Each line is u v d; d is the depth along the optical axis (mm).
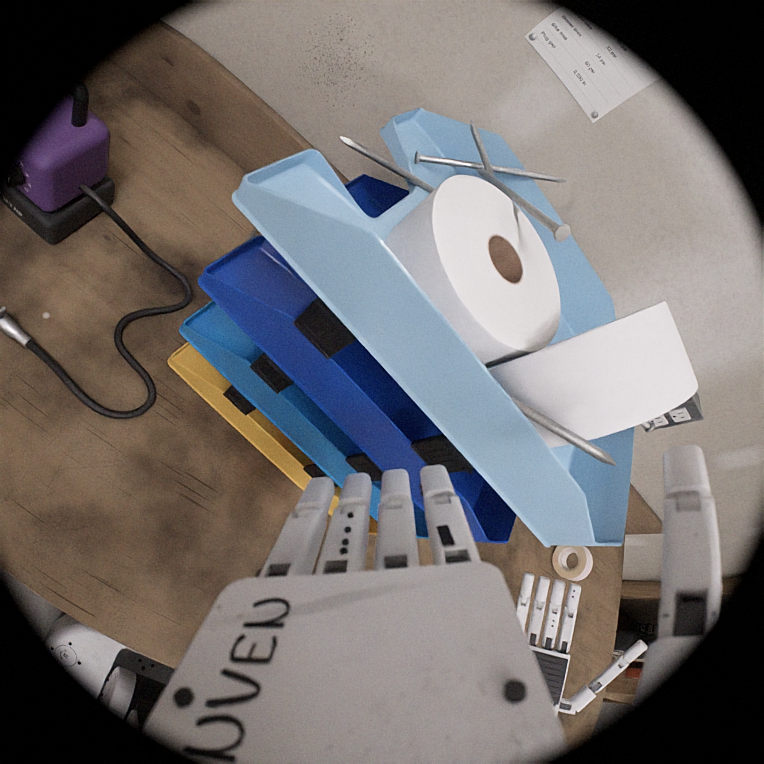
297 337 265
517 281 248
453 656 70
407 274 183
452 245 212
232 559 421
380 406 351
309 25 408
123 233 450
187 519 406
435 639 75
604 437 325
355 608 88
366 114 477
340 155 539
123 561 357
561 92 371
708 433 646
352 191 417
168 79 499
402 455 301
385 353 228
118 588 346
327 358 261
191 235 506
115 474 377
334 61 436
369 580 97
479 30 353
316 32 413
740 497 733
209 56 464
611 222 458
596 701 743
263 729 58
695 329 512
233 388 382
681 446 123
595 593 842
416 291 185
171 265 478
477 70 388
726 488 733
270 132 519
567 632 420
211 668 73
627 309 541
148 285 453
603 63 327
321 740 56
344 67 438
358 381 344
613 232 466
